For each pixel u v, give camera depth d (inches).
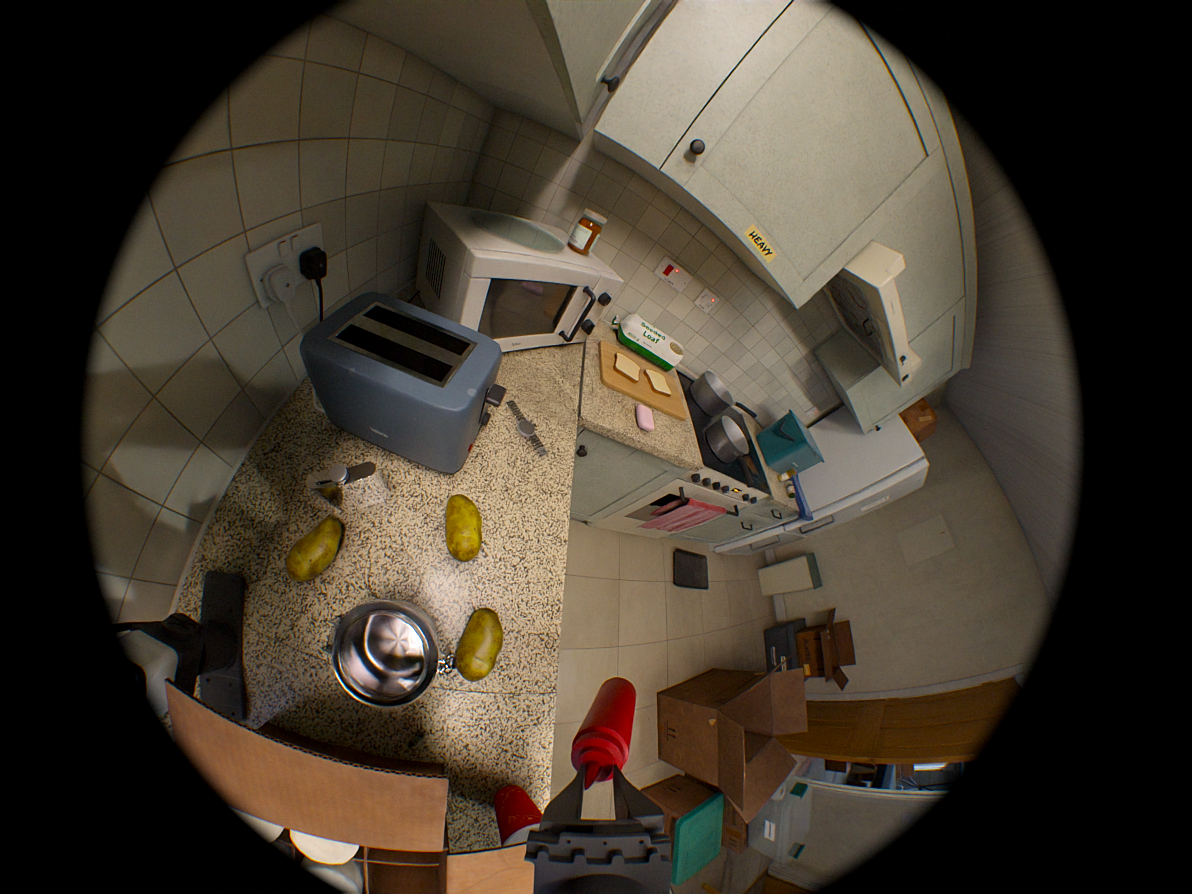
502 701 9.91
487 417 16.69
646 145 12.79
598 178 22.29
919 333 18.49
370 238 13.00
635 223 26.82
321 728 4.52
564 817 2.33
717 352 42.71
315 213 7.08
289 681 4.92
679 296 35.04
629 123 11.39
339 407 10.41
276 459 9.51
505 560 14.69
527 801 5.76
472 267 13.48
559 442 21.81
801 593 71.04
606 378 29.20
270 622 5.81
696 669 50.11
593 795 24.21
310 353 7.61
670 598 58.97
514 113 15.34
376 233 13.31
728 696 33.56
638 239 28.63
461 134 13.72
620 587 54.48
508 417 20.50
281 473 9.45
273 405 10.11
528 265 16.05
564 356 28.81
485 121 14.92
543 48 3.23
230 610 4.49
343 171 6.87
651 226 26.90
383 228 13.72
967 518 25.52
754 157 11.72
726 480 36.43
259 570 6.60
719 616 63.04
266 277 5.99
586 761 4.77
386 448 13.19
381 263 16.15
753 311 34.77
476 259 13.09
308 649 6.41
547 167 21.22
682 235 27.29
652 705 40.64
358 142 6.22
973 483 25.64
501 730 8.85
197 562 4.15
